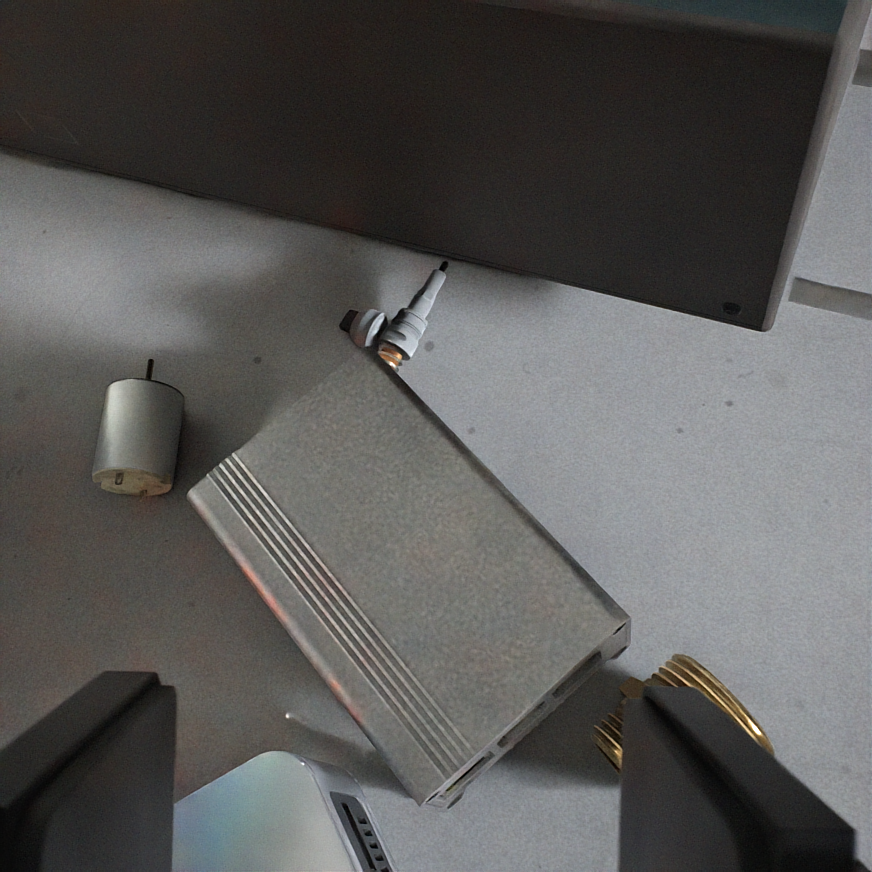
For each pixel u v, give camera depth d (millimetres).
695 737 83
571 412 300
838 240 306
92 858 76
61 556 314
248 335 334
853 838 64
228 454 317
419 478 258
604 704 265
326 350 326
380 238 325
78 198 373
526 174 260
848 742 250
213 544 306
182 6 251
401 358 315
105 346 344
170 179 345
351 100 260
